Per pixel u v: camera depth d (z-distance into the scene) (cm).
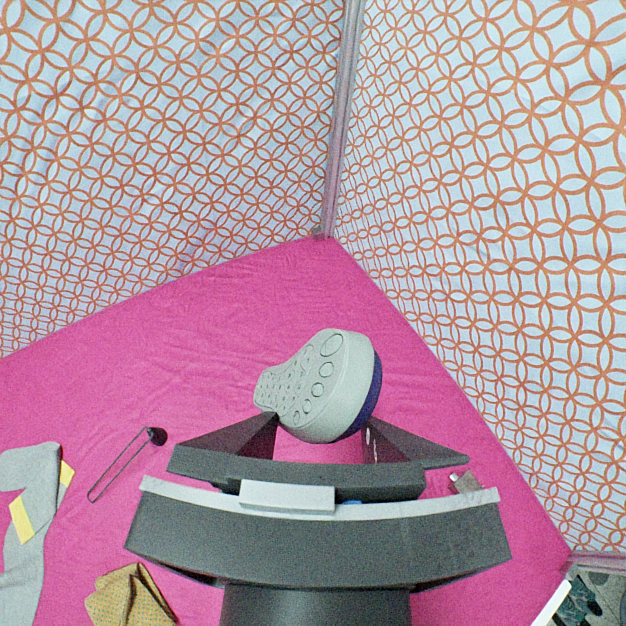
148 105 35.6
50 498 30.7
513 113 26.3
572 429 32.5
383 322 66.1
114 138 36.3
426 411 53.4
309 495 6.1
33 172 29.9
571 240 27.0
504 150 30.5
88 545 28.8
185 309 63.4
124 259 55.8
